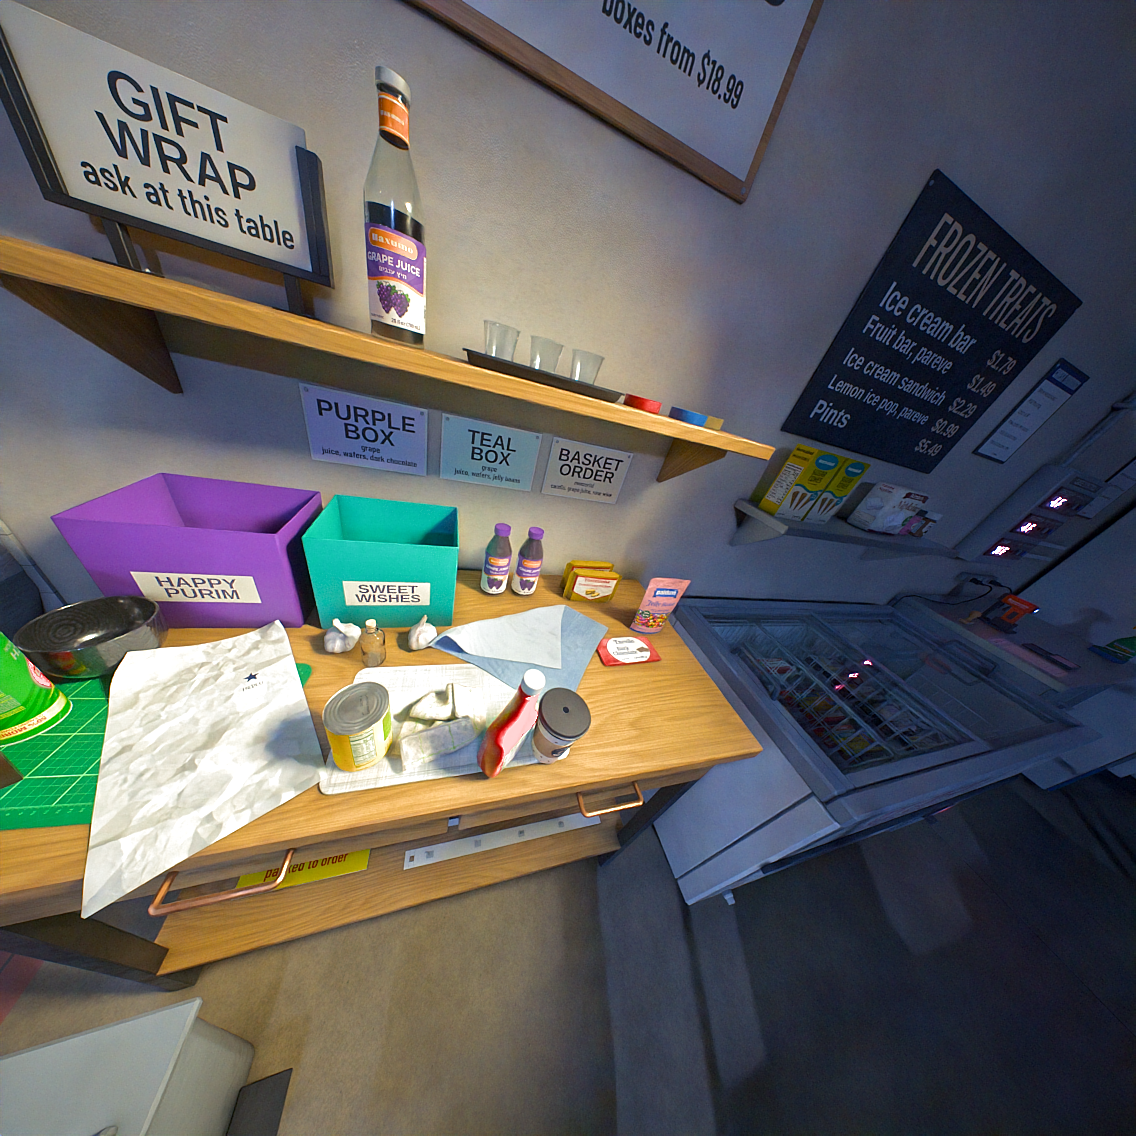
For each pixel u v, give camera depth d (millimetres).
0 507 587
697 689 716
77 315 397
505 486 794
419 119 451
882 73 535
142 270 432
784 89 510
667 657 782
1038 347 936
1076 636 1730
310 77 412
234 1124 600
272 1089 631
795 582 1362
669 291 642
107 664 431
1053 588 1871
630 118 489
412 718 503
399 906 769
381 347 404
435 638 611
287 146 408
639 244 588
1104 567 1730
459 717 480
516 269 567
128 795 360
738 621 1214
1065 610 1830
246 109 386
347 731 380
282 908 725
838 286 713
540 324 622
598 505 897
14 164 398
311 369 579
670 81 477
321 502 650
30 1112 377
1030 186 689
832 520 1082
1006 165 656
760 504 954
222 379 558
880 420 953
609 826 1016
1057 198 717
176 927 671
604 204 546
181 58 384
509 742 406
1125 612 1668
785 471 888
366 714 402
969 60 551
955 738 925
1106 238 800
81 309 401
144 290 332
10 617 639
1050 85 598
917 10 504
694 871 977
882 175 616
